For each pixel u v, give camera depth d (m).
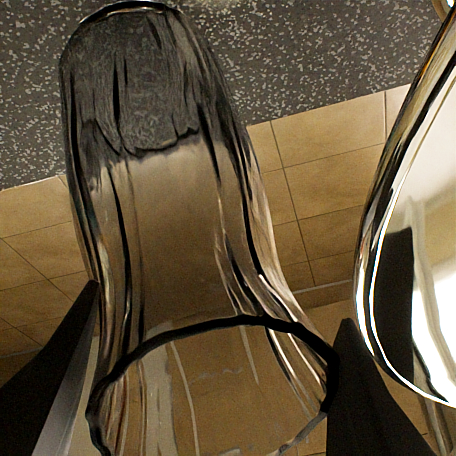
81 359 0.153
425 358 0.104
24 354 2.947
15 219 2.028
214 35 0.352
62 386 0.135
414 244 0.068
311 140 1.874
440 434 2.831
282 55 0.372
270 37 0.359
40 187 1.901
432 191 0.059
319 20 0.353
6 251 2.186
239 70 0.378
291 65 0.380
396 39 0.373
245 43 0.360
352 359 0.157
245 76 0.383
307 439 2.345
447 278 0.077
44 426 0.123
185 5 0.333
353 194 2.159
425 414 2.876
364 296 0.078
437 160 0.055
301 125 1.809
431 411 2.889
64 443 0.152
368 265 0.071
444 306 0.085
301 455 2.363
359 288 0.077
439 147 0.053
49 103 0.381
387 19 0.359
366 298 0.079
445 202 0.061
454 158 0.055
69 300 2.568
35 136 0.404
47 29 0.334
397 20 0.360
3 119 0.388
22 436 0.119
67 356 0.139
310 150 1.915
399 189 0.058
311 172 2.015
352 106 1.767
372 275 0.073
